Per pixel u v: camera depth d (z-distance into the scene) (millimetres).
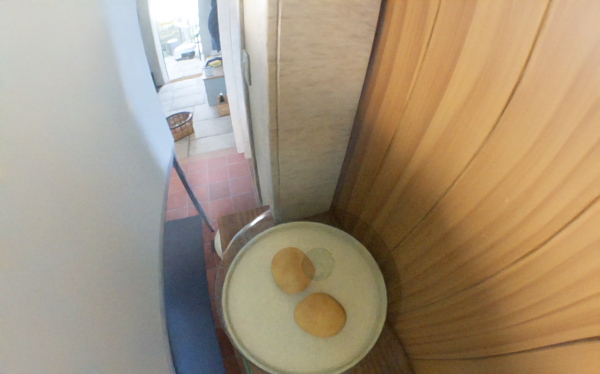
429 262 228
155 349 306
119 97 395
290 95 241
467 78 133
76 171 229
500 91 108
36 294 85
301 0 158
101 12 224
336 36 199
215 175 1875
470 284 166
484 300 145
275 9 161
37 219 121
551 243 80
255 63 366
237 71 1368
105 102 329
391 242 303
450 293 194
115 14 287
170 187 1733
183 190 1723
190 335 816
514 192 115
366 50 223
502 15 75
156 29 2683
